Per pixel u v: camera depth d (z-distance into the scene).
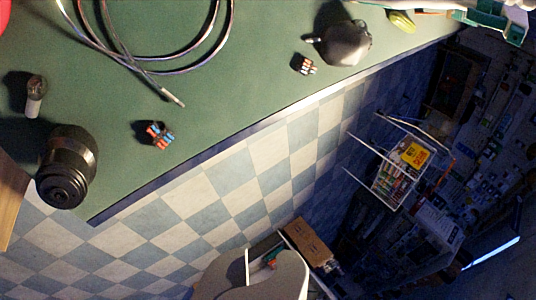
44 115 0.127
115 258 1.018
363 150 2.399
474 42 2.006
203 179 1.122
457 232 2.290
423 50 2.024
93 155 0.150
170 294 1.722
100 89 0.158
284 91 0.310
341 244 5.182
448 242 2.240
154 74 0.184
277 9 0.221
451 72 2.713
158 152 0.241
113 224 0.892
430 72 2.701
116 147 0.201
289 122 1.276
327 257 1.937
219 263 0.140
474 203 3.050
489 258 2.106
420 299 3.753
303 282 0.114
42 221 0.589
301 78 0.314
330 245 5.357
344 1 0.249
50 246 0.662
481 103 2.153
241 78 0.254
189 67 0.207
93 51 0.135
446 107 3.136
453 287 2.716
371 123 2.095
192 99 0.231
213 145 0.291
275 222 2.028
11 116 0.099
